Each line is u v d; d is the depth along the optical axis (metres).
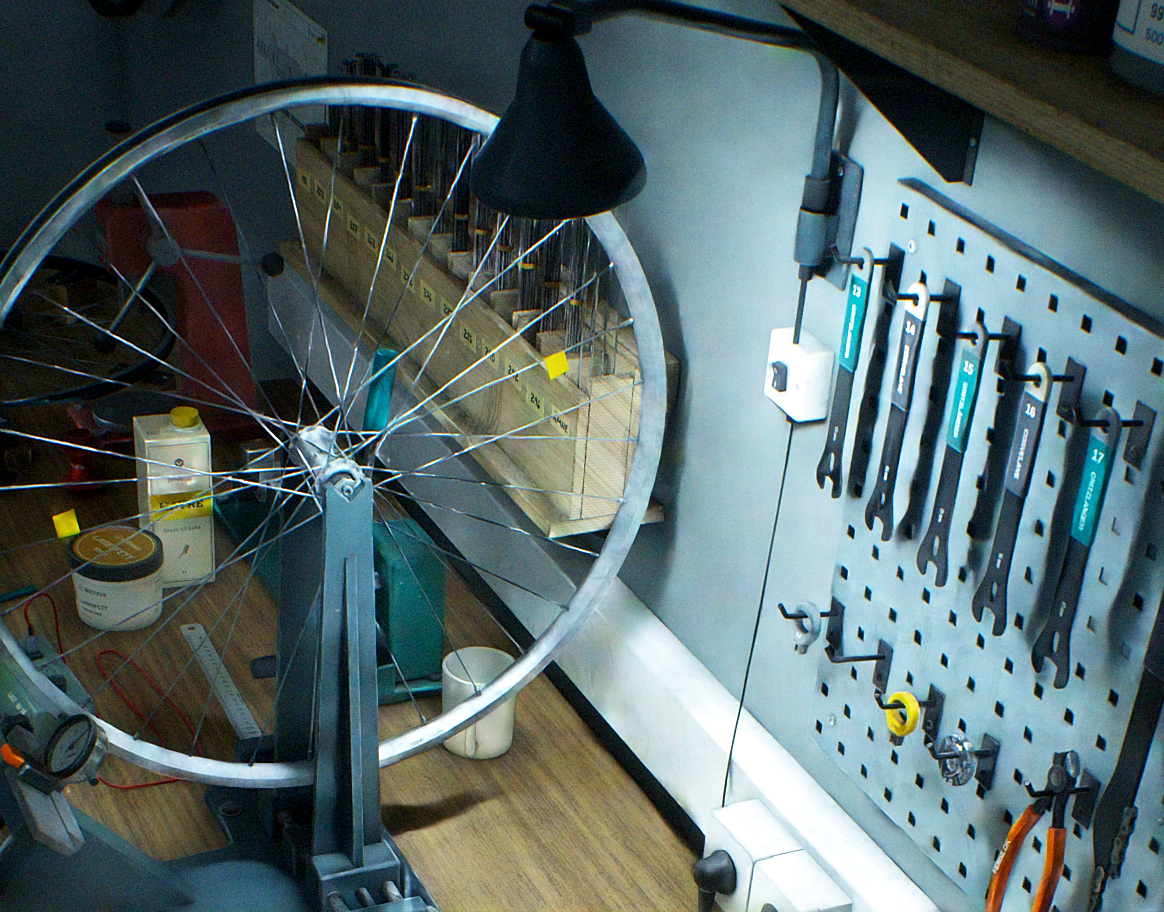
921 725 1.676
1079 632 1.467
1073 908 1.541
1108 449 1.349
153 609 2.367
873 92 1.432
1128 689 1.431
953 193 1.522
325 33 2.611
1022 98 1.122
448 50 2.285
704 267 1.875
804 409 1.724
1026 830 1.513
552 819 2.120
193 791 2.114
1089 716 1.476
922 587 1.633
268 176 2.937
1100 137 1.073
